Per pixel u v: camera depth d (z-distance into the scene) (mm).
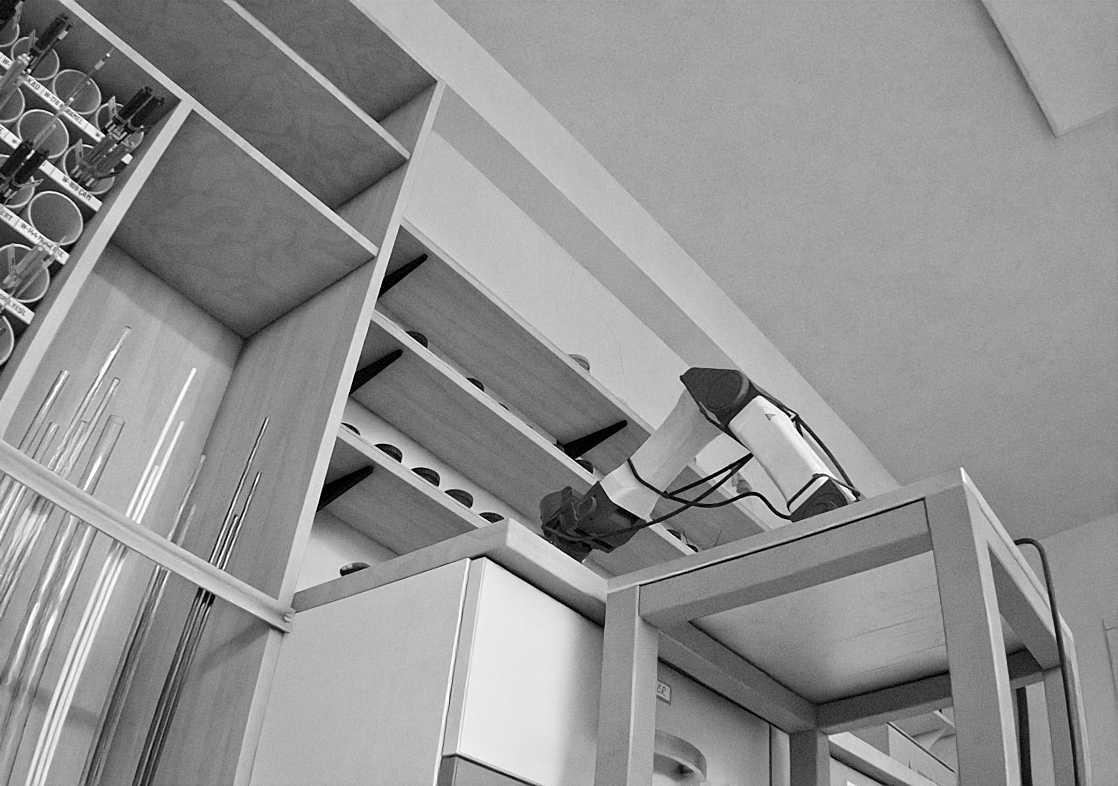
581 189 2471
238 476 1236
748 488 2539
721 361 2806
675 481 2208
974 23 2166
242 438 1298
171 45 1365
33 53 1028
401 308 1841
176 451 1332
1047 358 3058
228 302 1456
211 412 1410
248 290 1433
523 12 2281
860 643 947
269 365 1387
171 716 874
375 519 1531
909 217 2669
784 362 3141
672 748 888
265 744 890
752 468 2904
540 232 2460
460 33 2307
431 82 1686
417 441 1762
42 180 996
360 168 1539
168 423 959
